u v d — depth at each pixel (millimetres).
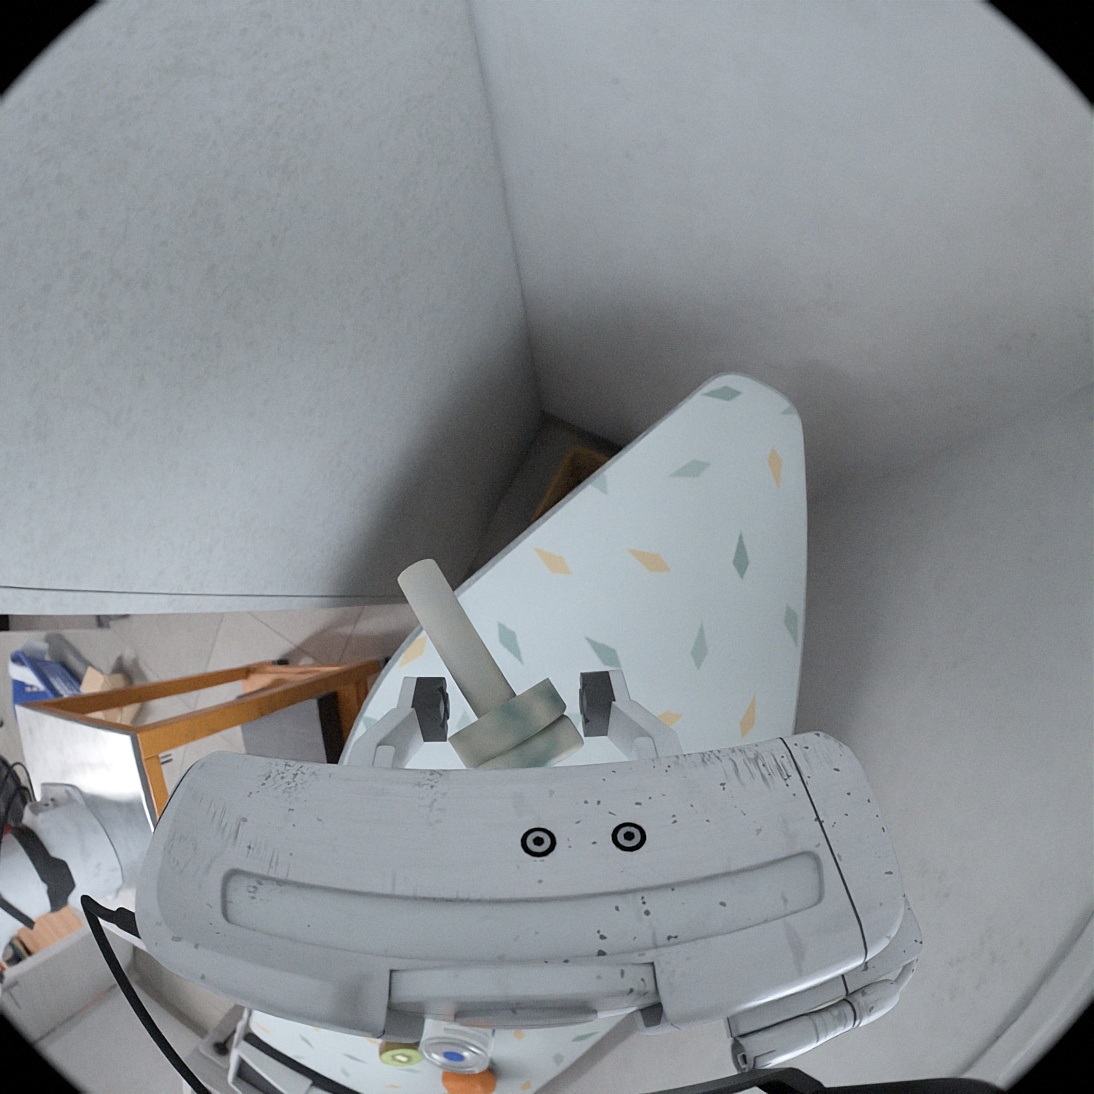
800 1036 54
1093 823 109
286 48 129
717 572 384
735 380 396
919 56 100
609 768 118
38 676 1084
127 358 181
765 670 375
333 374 386
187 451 264
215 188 169
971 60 72
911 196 220
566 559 392
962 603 365
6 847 205
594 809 106
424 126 282
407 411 558
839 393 539
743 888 85
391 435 550
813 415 626
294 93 163
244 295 243
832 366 498
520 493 1293
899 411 487
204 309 218
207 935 61
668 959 71
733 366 628
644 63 229
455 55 239
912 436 513
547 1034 350
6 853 198
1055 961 70
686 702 377
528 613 390
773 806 102
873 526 624
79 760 374
